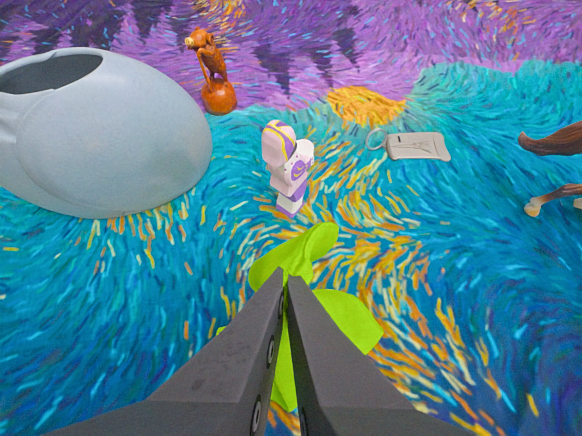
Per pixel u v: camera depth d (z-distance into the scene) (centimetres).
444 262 26.3
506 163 30.6
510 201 28.6
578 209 27.1
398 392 5.0
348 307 18.4
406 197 29.3
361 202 29.3
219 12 44.8
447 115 33.8
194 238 28.4
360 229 28.0
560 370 22.2
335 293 18.7
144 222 29.4
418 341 23.5
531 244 26.6
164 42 42.1
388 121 33.8
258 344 6.2
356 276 26.0
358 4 44.1
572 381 21.9
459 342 23.4
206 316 25.1
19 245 28.8
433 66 37.5
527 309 24.2
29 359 24.2
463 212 28.3
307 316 7.2
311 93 36.3
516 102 34.2
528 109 33.7
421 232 27.6
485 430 20.8
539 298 24.6
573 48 37.8
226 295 25.8
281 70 38.4
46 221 29.8
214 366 5.6
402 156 31.2
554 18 40.7
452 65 37.4
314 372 5.5
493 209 28.3
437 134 32.3
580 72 35.9
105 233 29.0
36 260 27.9
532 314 24.0
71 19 45.7
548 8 41.7
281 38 41.4
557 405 21.3
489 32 40.0
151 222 29.3
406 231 27.7
